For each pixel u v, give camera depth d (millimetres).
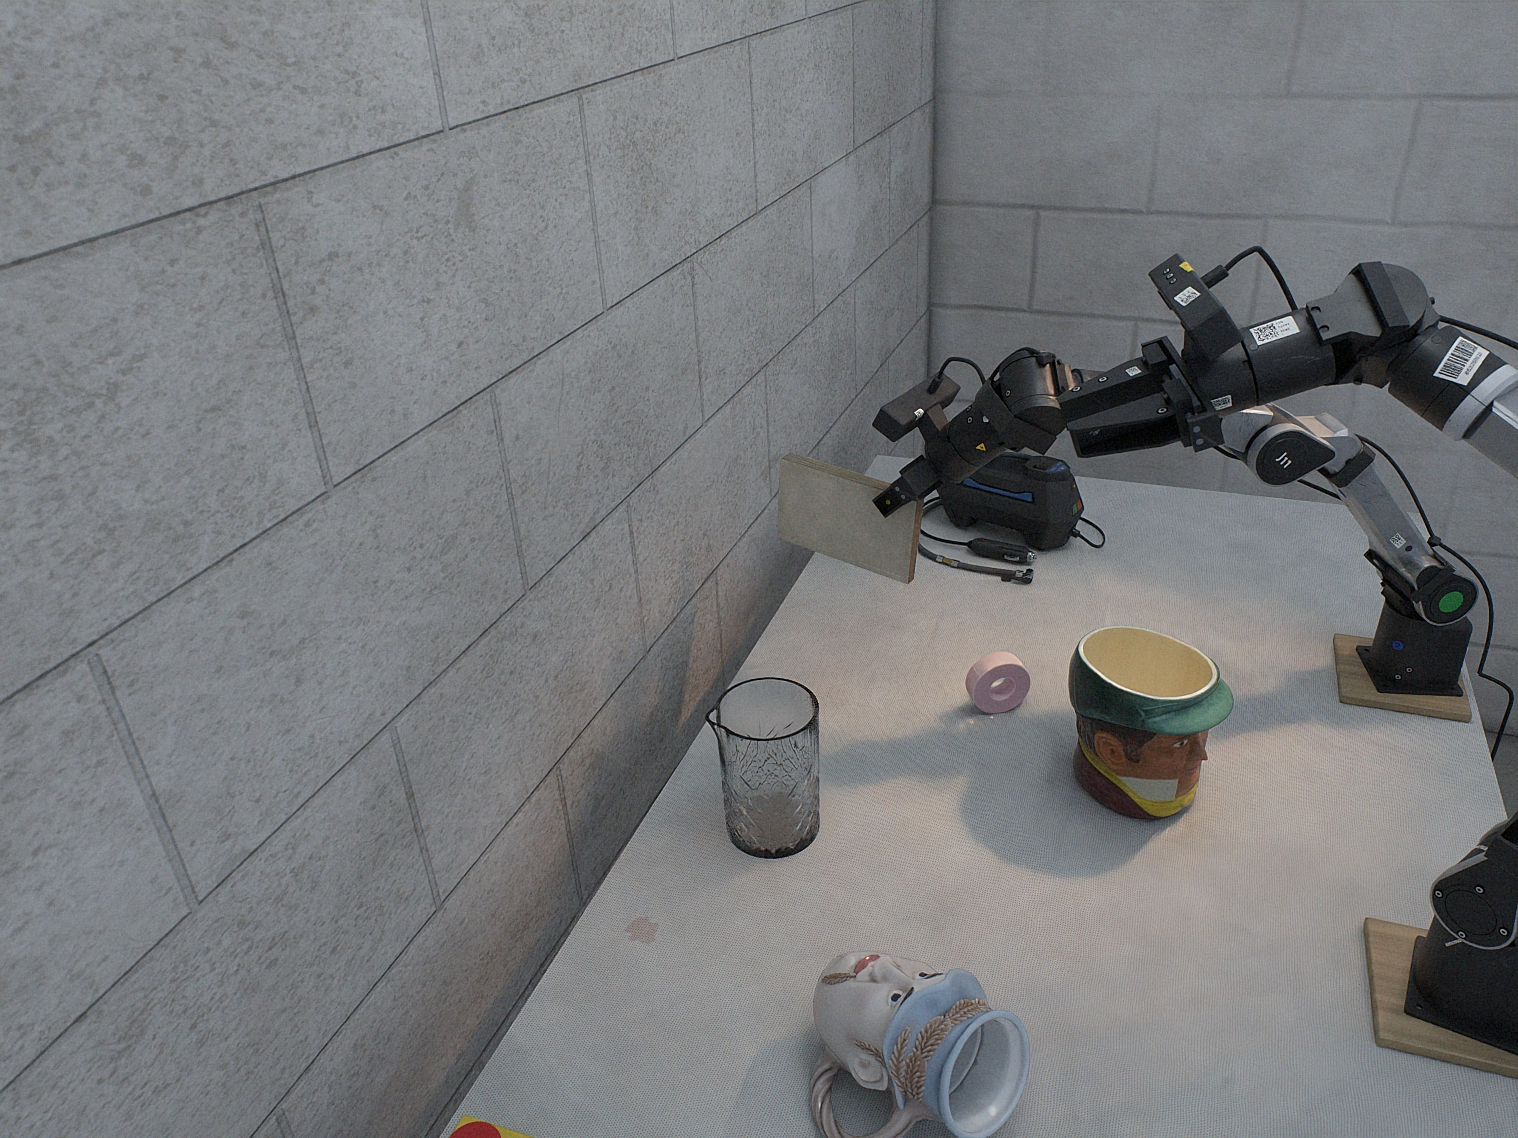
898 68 1911
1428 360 778
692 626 1432
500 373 964
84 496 618
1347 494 1181
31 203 567
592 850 1259
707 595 1463
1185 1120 877
